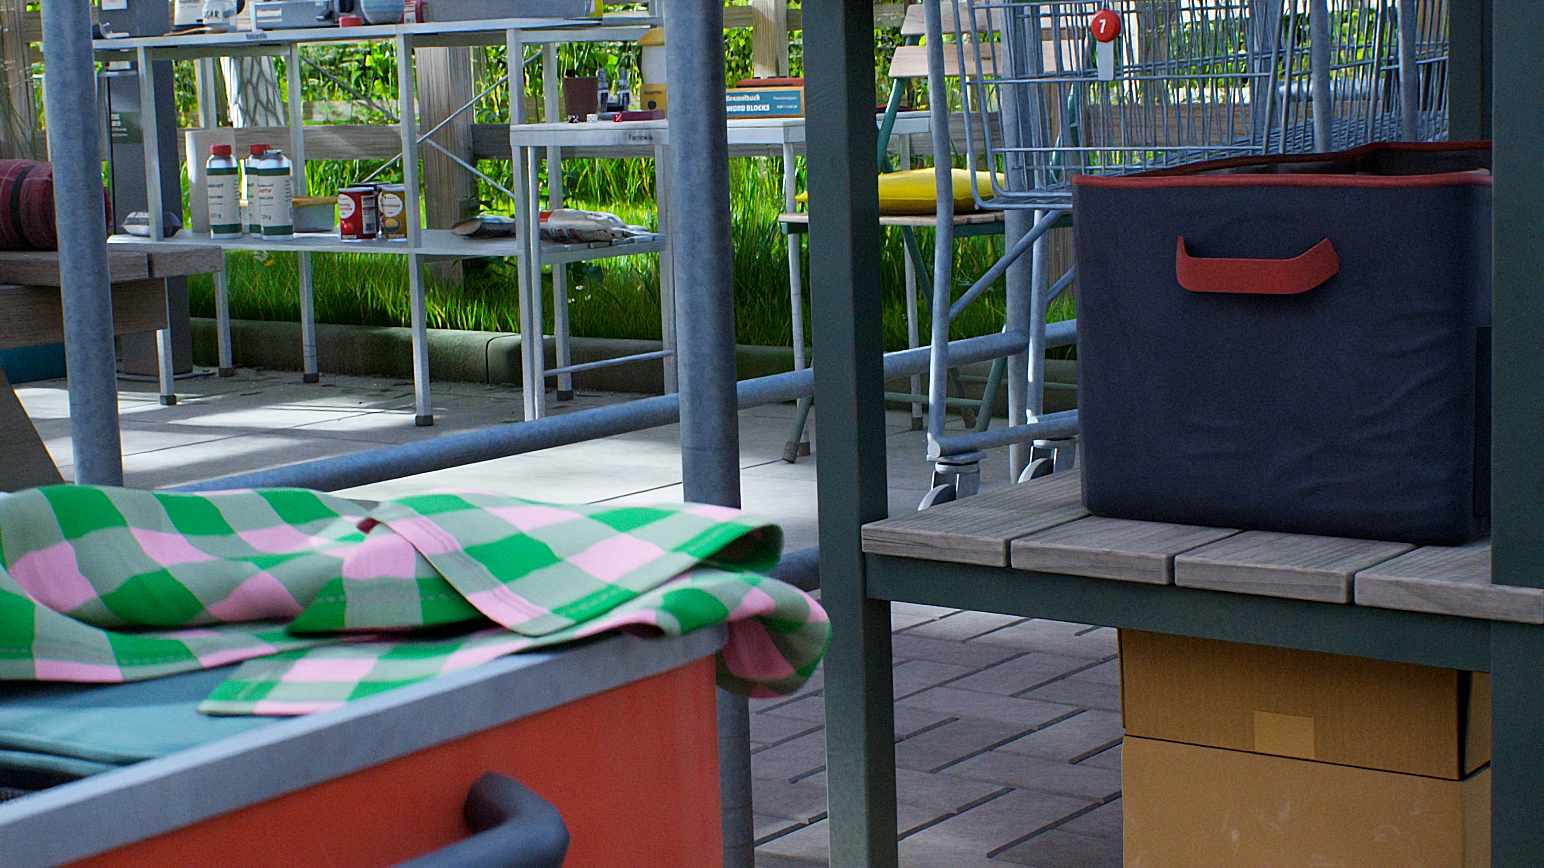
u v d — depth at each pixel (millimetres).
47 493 676
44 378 6375
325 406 5673
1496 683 1673
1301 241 1817
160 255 4010
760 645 670
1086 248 1921
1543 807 1664
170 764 504
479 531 679
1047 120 3651
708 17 2076
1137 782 1948
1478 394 1776
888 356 3698
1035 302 3771
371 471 2916
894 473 4487
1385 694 1818
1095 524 1926
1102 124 3413
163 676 627
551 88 5527
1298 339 1827
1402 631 1714
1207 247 1863
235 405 5747
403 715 548
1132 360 1913
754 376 5525
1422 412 1781
